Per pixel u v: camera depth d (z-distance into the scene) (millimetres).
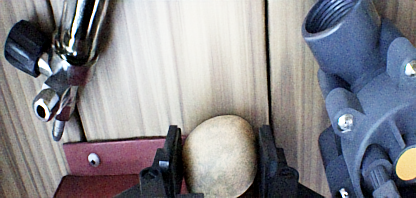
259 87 225
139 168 254
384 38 164
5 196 286
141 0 206
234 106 232
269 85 236
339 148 183
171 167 183
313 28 192
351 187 173
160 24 212
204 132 206
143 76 227
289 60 216
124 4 208
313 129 235
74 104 225
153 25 212
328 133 203
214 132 203
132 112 239
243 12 205
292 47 212
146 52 220
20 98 241
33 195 281
